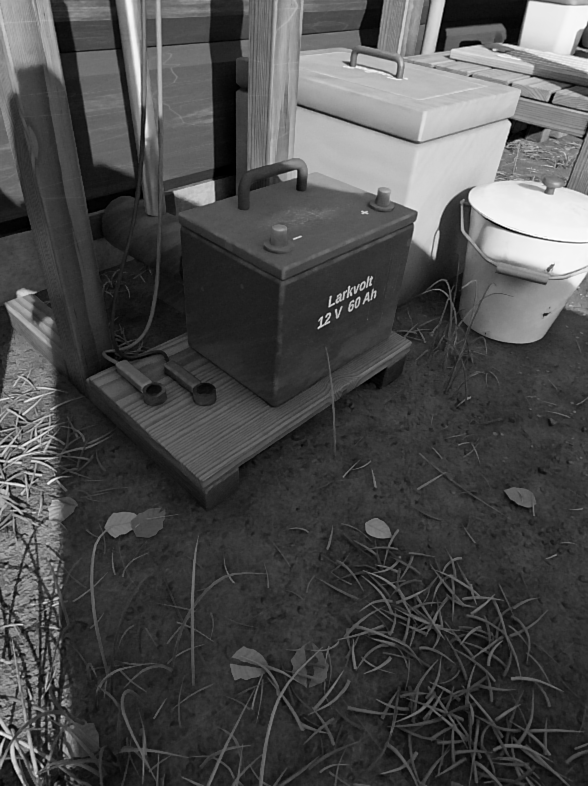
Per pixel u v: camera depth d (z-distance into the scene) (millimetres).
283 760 446
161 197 646
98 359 734
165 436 631
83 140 885
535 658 526
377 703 485
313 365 690
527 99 1001
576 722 484
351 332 719
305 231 620
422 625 538
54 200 583
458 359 819
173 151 1016
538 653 530
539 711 489
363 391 817
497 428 770
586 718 487
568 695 502
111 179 955
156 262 689
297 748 453
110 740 450
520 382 853
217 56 990
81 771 431
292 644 517
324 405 705
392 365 801
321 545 605
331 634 528
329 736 459
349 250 619
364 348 770
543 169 1676
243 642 516
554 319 915
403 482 679
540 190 852
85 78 840
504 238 811
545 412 804
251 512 631
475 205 840
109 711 466
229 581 564
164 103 955
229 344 684
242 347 666
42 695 471
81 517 612
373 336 771
